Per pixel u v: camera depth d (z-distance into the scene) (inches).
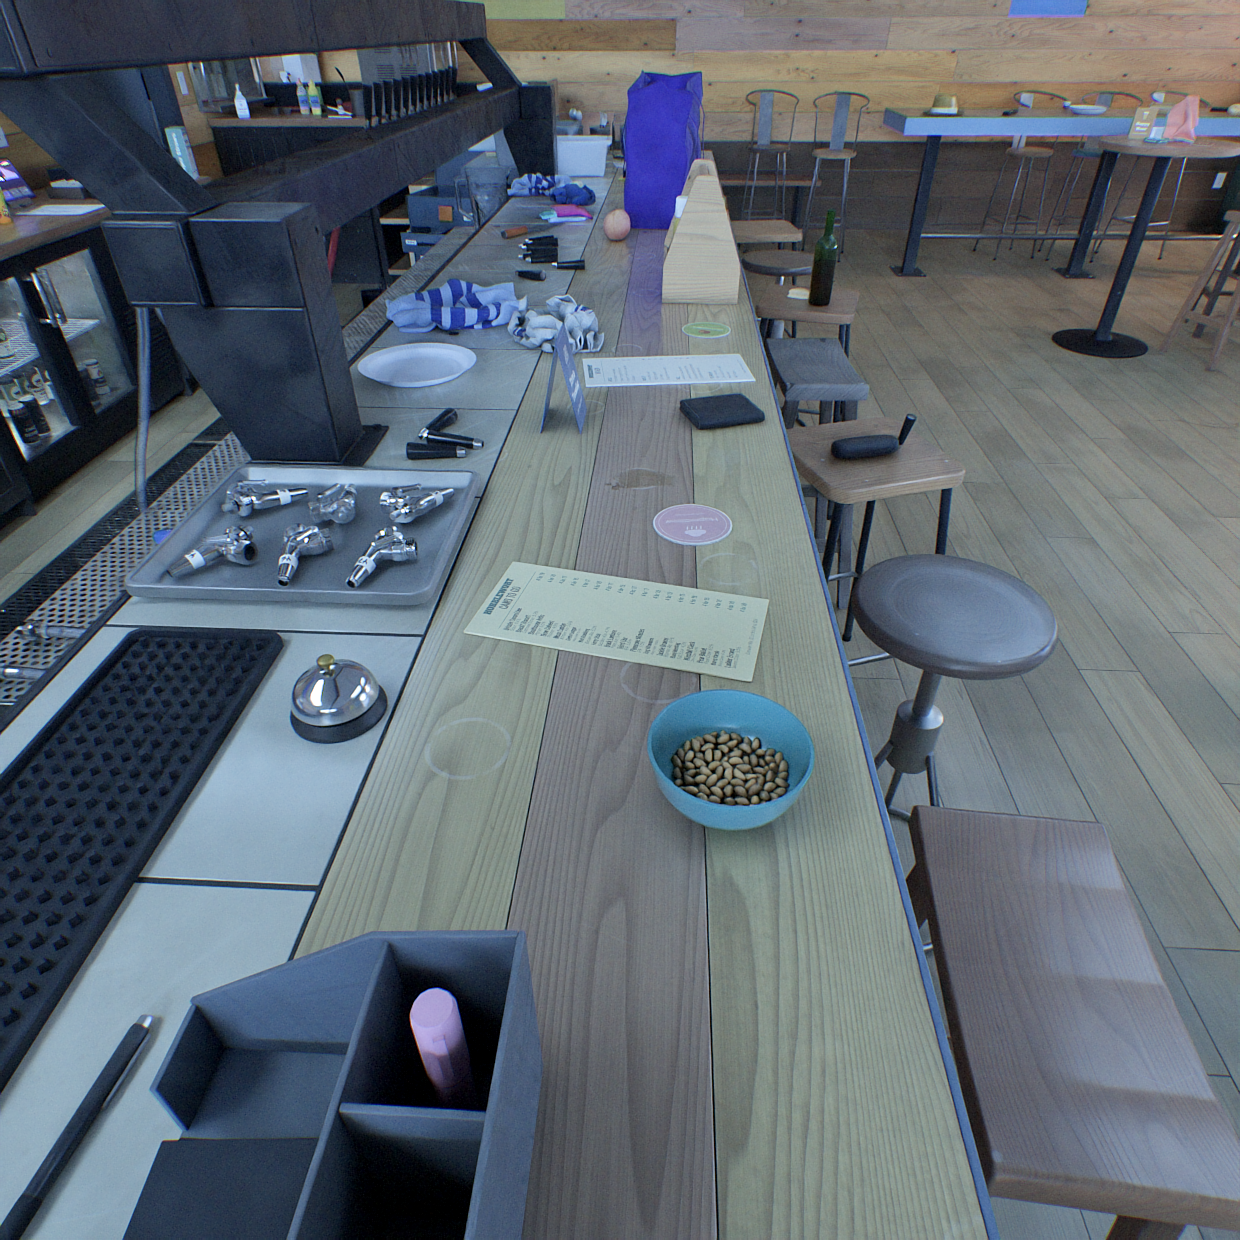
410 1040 17.62
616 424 49.71
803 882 23.19
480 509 41.08
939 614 53.05
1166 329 197.83
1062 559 113.52
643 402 52.57
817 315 107.95
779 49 263.96
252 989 17.48
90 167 37.09
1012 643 50.44
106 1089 18.42
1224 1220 26.89
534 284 76.51
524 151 120.82
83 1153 17.69
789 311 108.77
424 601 33.73
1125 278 178.99
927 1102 18.45
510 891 22.98
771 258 133.29
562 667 30.97
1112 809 77.50
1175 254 261.19
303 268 39.44
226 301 39.75
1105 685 91.96
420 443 45.51
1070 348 185.17
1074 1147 27.94
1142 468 136.48
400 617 33.63
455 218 196.57
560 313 64.88
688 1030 19.79
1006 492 129.73
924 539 118.06
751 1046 19.48
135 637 32.13
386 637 32.54
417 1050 18.18
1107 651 96.92
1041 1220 50.96
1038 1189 27.30
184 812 25.34
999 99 268.62
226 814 25.27
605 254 86.30
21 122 36.15
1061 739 85.08
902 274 240.73
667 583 35.58
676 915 22.34
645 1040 19.60
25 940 21.63
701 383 55.31
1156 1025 31.72
